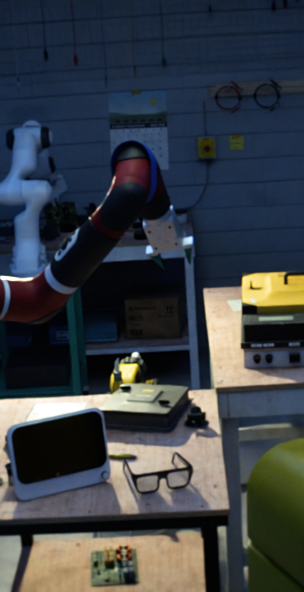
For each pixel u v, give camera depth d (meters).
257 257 6.028
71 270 2.549
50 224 5.428
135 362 3.746
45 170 5.497
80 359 5.378
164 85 5.807
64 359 5.093
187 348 5.524
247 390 3.152
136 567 3.087
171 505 2.476
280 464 1.453
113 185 2.452
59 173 5.934
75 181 5.943
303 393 3.155
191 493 2.530
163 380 5.690
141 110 5.839
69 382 5.086
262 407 3.168
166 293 5.686
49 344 5.669
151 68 5.786
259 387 3.149
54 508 2.497
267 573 1.464
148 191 2.462
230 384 3.165
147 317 5.627
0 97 5.838
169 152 5.895
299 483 1.400
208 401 3.101
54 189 5.679
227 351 3.458
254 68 5.774
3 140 5.895
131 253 5.290
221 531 4.038
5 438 2.875
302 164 5.896
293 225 5.980
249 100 5.817
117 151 2.538
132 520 2.456
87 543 3.252
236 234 5.998
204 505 2.465
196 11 5.707
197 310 6.108
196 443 2.814
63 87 5.819
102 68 5.793
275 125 5.848
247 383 3.164
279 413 3.172
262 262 6.034
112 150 5.895
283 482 1.424
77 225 5.755
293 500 1.390
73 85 5.815
